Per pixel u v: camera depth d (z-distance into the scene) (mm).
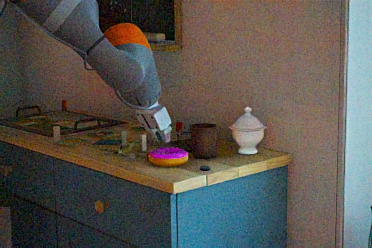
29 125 2387
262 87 2052
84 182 2006
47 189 2169
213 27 2170
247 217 1914
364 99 1895
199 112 2268
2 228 1900
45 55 2936
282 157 1964
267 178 1949
